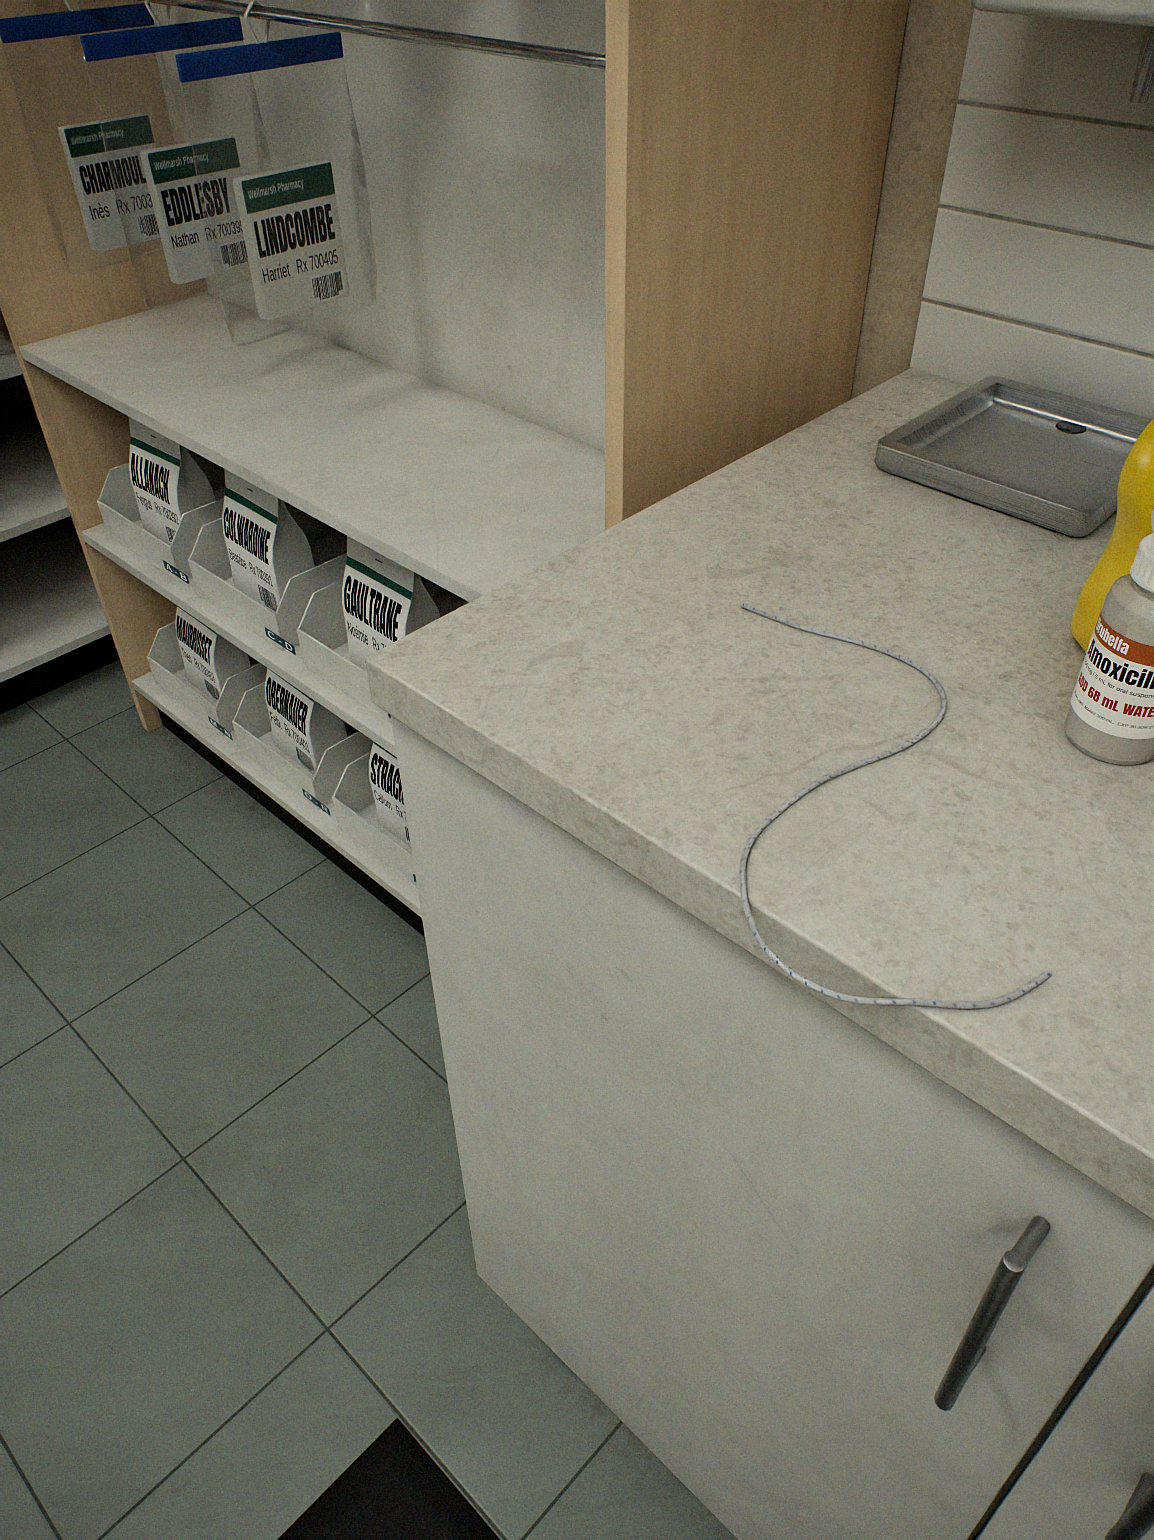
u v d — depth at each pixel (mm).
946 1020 466
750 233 856
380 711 1426
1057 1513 608
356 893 1771
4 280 1570
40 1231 1352
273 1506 1129
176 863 1826
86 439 1756
